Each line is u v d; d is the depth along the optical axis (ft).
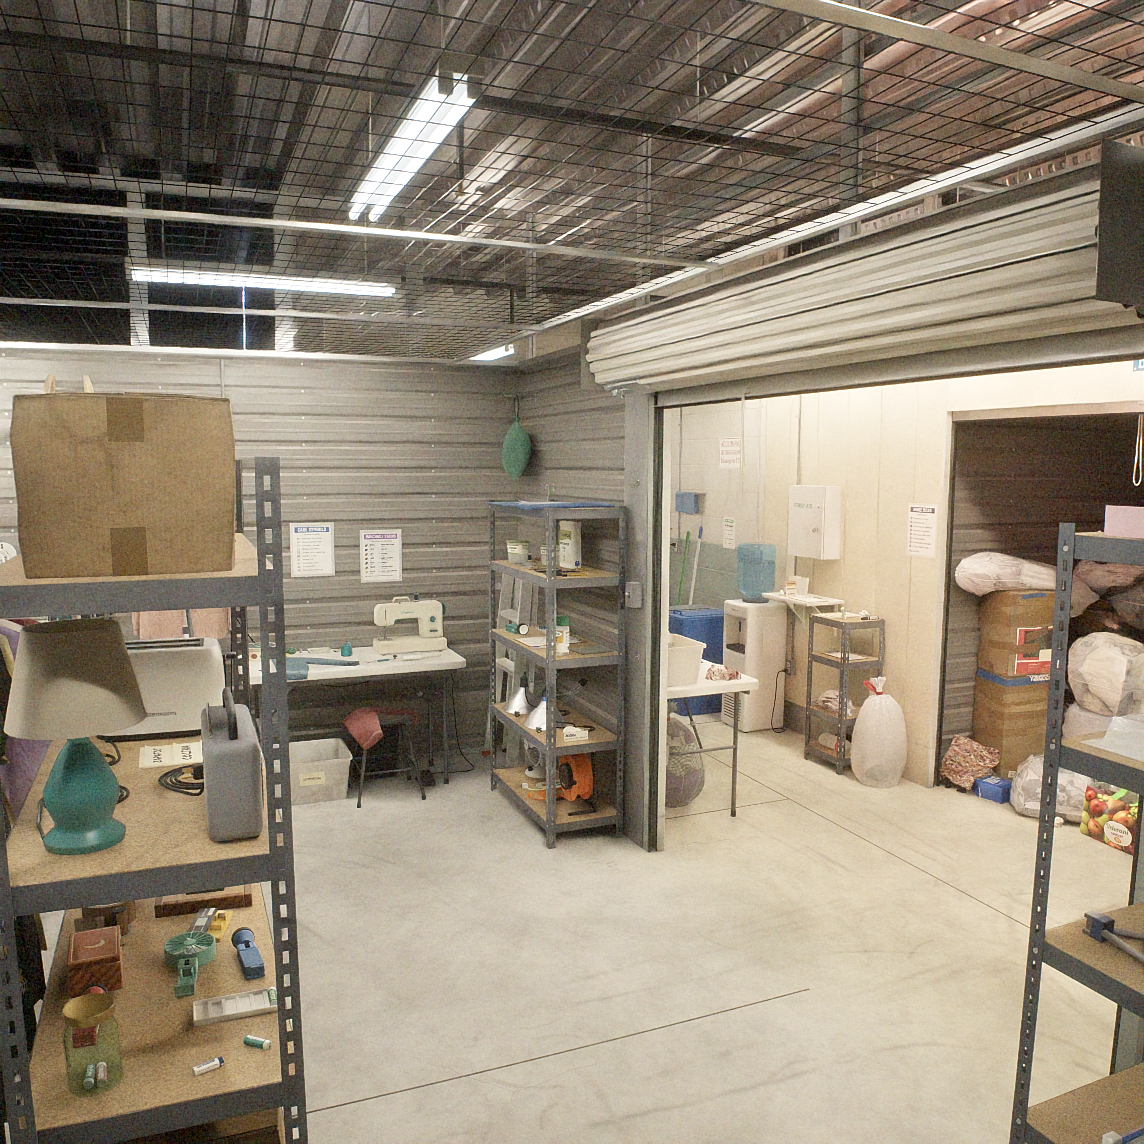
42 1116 4.429
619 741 15.122
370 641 18.681
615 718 15.737
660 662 14.403
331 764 16.732
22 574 4.445
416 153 8.469
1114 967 5.623
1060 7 9.891
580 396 16.386
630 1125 8.492
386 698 18.996
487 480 19.263
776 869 14.086
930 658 17.460
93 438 4.268
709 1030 9.987
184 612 16.275
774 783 17.964
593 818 15.093
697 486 25.093
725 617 21.833
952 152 15.181
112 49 8.355
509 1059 9.472
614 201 15.572
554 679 14.554
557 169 15.972
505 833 15.461
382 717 16.970
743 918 12.536
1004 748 17.497
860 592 19.224
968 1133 8.320
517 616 18.458
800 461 20.902
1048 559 18.811
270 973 5.819
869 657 18.739
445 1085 9.045
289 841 4.654
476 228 20.032
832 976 11.061
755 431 22.473
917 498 17.606
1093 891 13.216
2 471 15.906
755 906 12.884
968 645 18.197
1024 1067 6.210
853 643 19.490
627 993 10.714
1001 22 10.519
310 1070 9.236
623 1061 9.450
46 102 13.287
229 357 17.113
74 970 5.460
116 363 16.370
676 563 26.342
